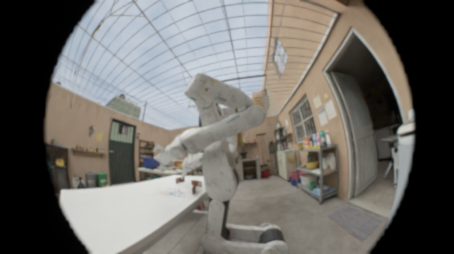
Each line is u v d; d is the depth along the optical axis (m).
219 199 0.427
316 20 0.701
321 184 1.029
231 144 0.698
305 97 2.021
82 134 0.936
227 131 0.416
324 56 0.969
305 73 1.621
